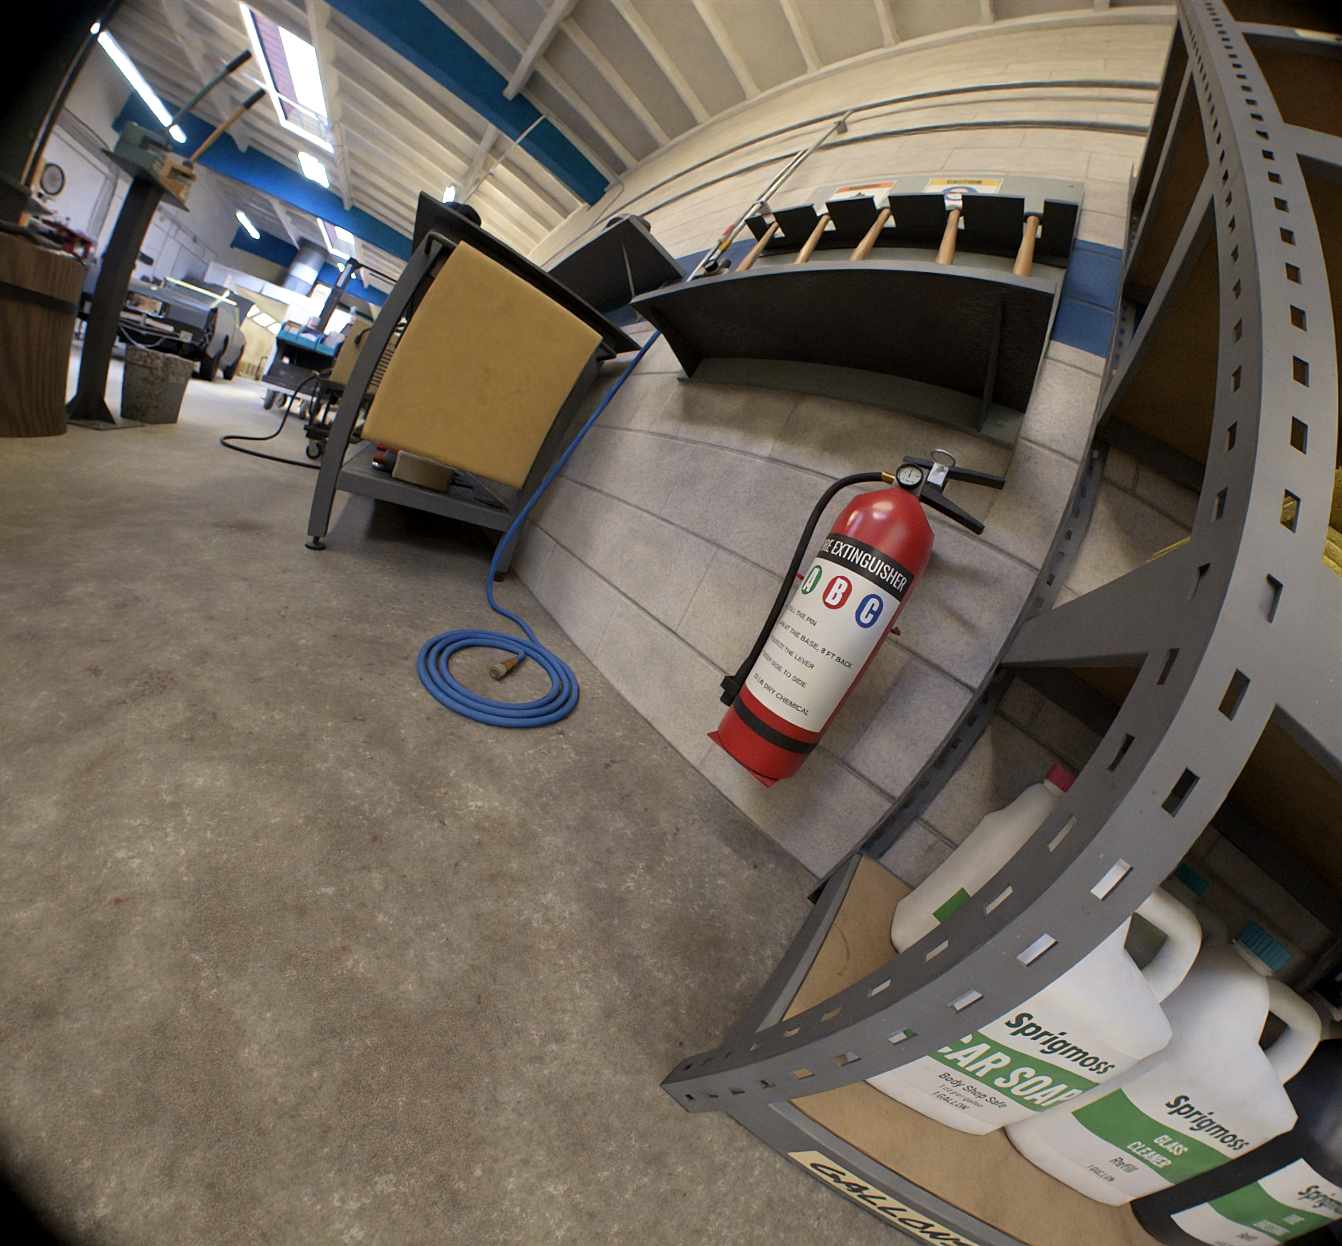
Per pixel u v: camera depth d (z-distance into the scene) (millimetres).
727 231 645
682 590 706
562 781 463
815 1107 106
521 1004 176
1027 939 68
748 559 625
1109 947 80
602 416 954
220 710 167
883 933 294
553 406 734
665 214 1022
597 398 992
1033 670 338
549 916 272
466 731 436
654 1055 178
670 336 615
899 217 359
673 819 507
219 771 132
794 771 426
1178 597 66
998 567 394
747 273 373
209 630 201
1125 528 278
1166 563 81
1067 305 270
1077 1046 61
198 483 317
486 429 647
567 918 280
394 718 366
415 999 130
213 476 382
